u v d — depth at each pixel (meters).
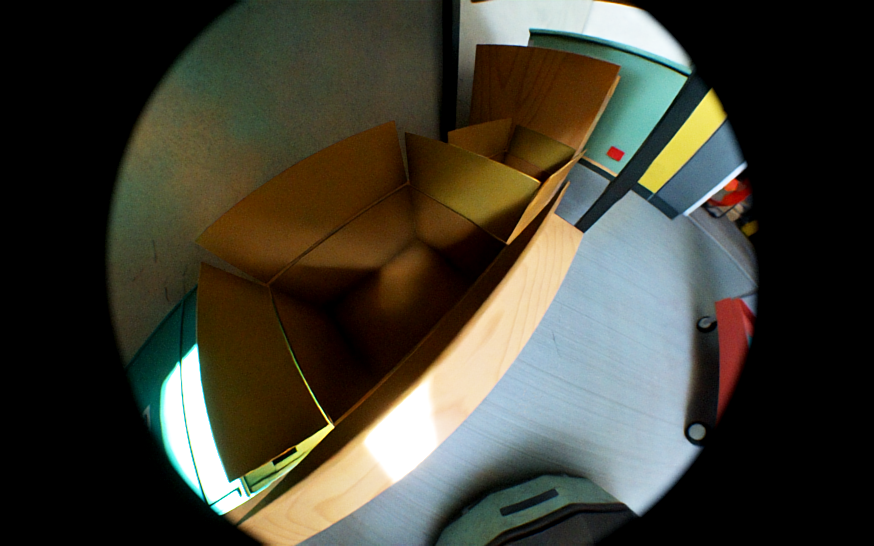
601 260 0.593
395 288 0.360
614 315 0.465
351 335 0.308
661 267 0.546
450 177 0.209
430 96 0.459
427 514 0.220
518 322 0.312
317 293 0.277
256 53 0.134
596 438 0.275
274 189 0.142
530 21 0.383
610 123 0.359
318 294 0.280
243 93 0.165
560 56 0.218
